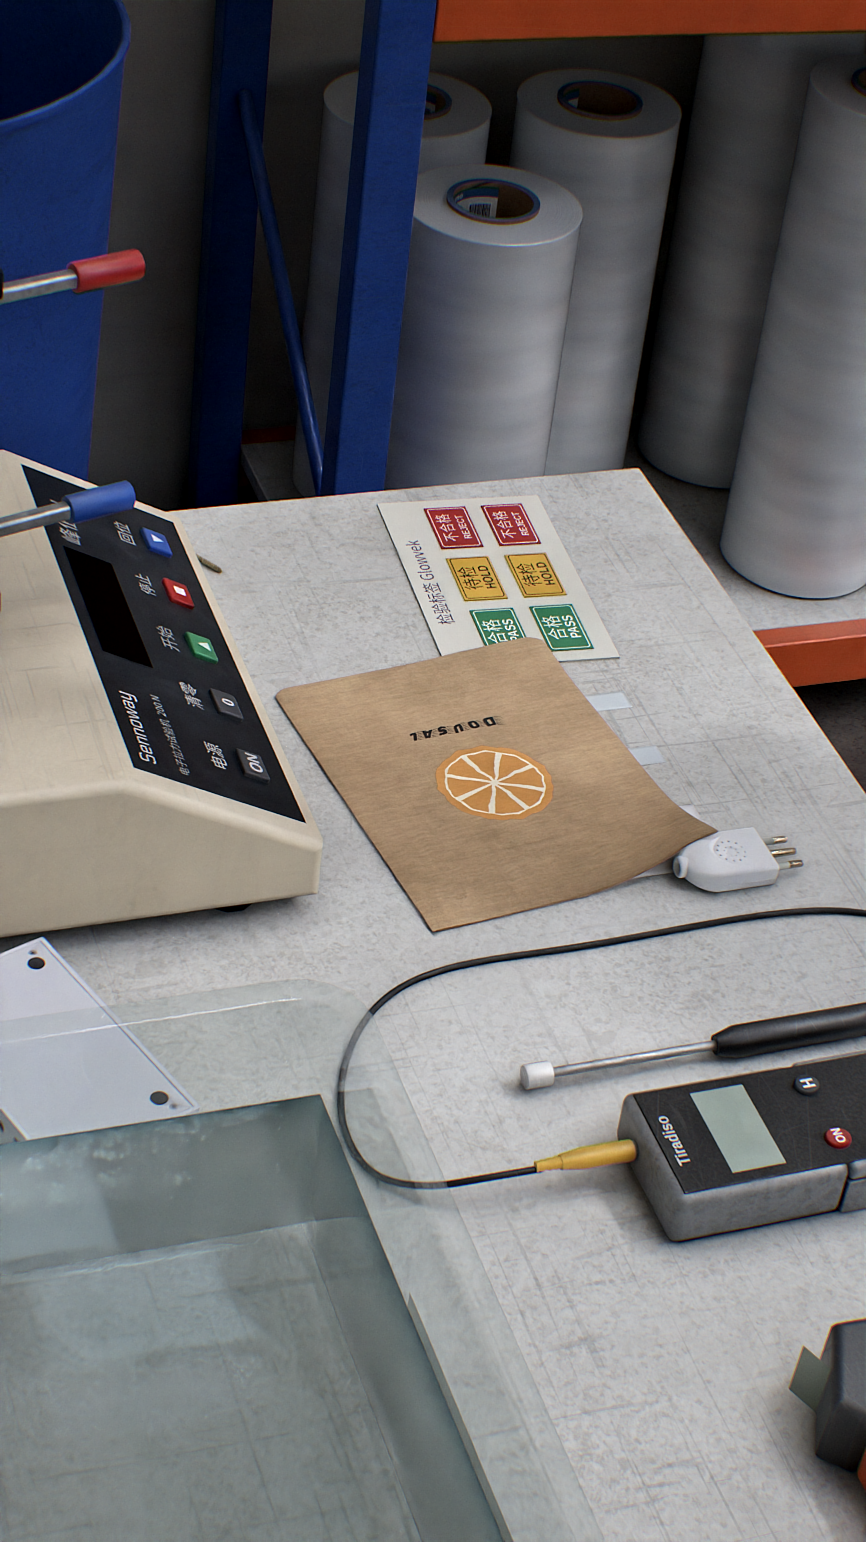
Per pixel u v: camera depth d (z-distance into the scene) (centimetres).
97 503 131.1
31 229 212.0
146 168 274.5
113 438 294.2
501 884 134.1
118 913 126.7
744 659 152.1
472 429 251.6
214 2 265.0
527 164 266.1
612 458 287.2
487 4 217.1
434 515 160.3
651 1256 115.6
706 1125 117.7
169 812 123.7
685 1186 114.7
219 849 126.2
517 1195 117.7
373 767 140.5
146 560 142.4
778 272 263.9
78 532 140.2
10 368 219.1
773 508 275.3
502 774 141.2
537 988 128.5
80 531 140.5
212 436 291.0
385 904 132.3
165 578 141.3
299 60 272.2
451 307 244.1
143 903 126.8
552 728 144.9
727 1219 115.9
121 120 270.1
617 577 157.4
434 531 158.9
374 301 232.1
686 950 131.8
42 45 236.8
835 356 262.5
